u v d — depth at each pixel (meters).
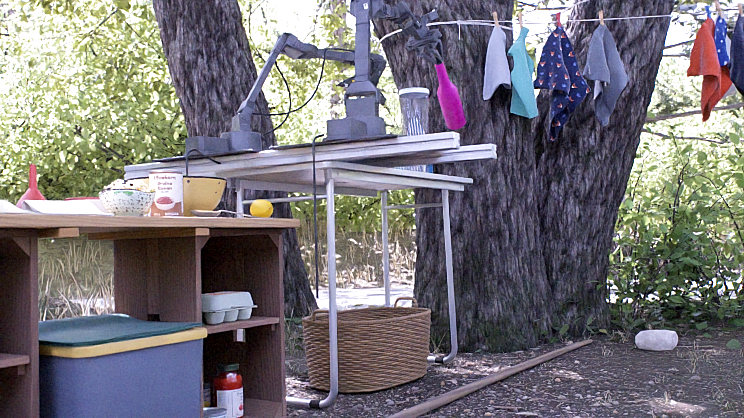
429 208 3.181
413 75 3.240
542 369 2.557
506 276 3.090
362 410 2.040
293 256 3.654
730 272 3.735
